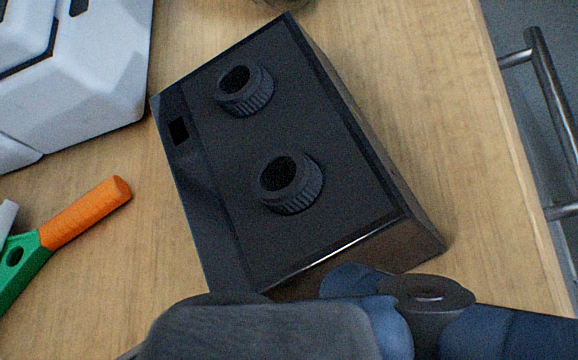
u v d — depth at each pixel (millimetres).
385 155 292
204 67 335
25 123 400
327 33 370
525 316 103
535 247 257
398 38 343
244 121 304
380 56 343
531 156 594
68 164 432
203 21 433
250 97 295
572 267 581
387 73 335
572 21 1347
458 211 280
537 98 1305
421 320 106
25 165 445
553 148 1240
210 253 277
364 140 266
